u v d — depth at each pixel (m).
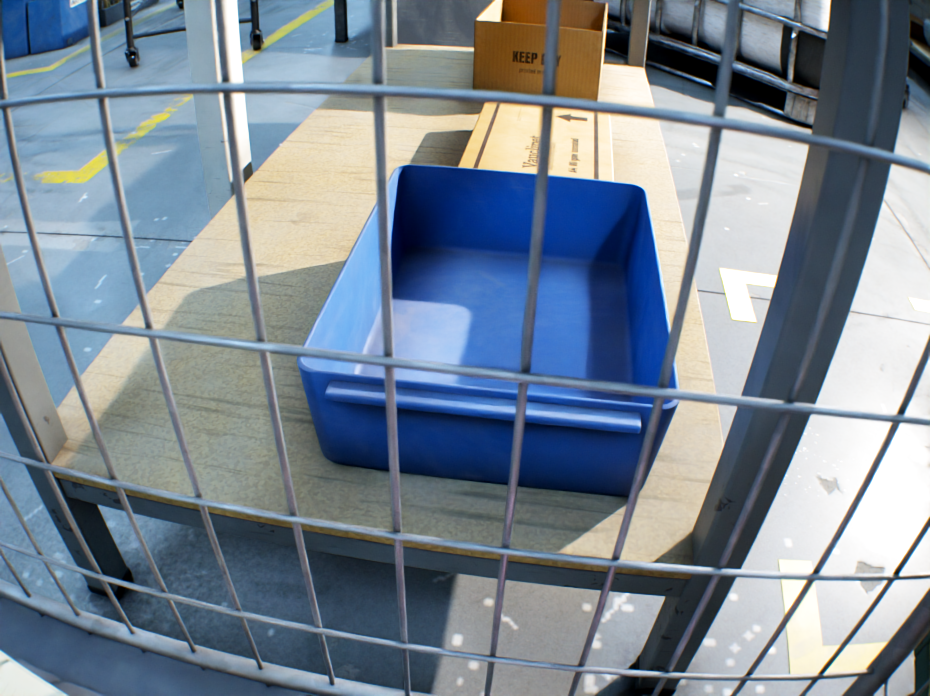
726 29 0.185
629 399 0.690
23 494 0.857
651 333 0.663
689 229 1.443
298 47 2.555
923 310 1.236
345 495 0.600
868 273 1.337
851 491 0.880
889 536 0.813
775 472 0.467
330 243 0.927
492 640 0.385
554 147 1.057
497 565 0.578
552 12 0.191
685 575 0.548
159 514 0.622
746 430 0.455
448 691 0.681
